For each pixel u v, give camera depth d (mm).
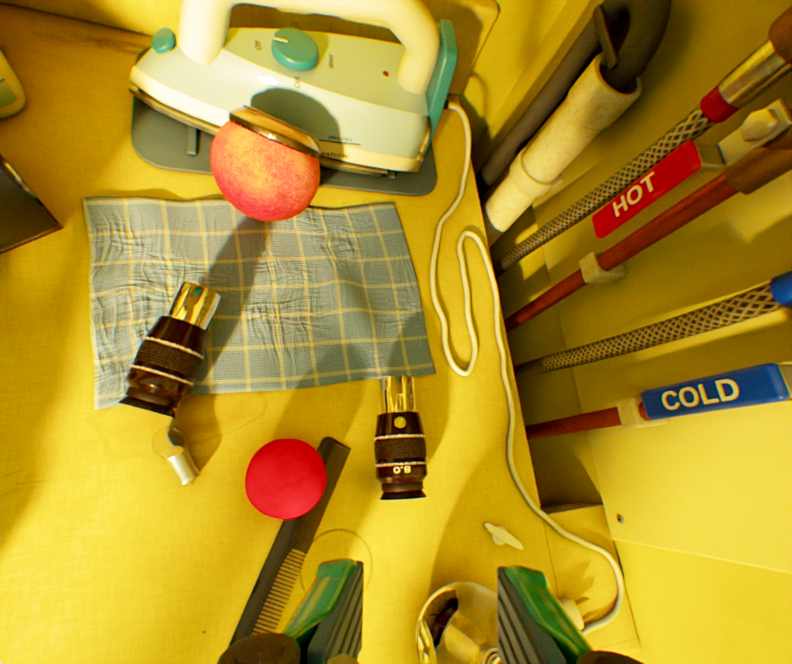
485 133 603
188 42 325
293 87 352
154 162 370
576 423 385
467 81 518
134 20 394
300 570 316
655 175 248
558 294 405
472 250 454
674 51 317
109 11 385
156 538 294
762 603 289
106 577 281
